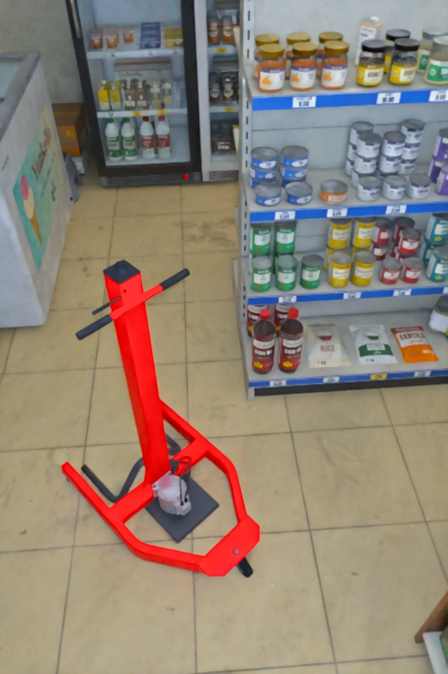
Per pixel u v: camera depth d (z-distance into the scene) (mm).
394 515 1896
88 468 2012
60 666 1589
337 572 1763
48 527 1890
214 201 3354
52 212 2786
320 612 1679
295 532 1860
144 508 1933
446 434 2127
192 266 2903
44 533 1875
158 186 3493
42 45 3396
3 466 2064
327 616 1670
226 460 1965
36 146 2567
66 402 2274
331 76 1470
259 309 2184
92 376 2372
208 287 2779
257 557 1802
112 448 2111
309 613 1677
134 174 3368
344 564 1781
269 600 1706
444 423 2163
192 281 2815
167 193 3431
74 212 3297
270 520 1892
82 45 2840
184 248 3018
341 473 2016
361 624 1653
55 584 1754
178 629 1653
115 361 2432
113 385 2334
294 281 1972
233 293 2742
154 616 1680
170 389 2313
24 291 2395
